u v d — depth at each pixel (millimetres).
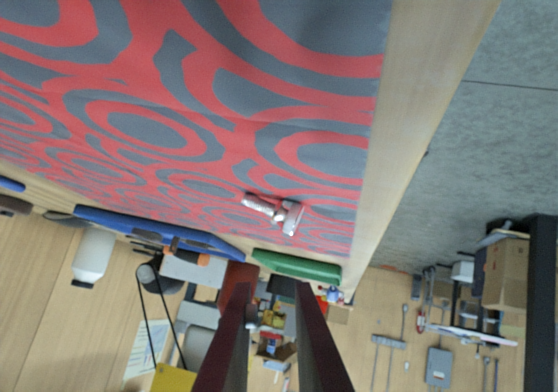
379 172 157
